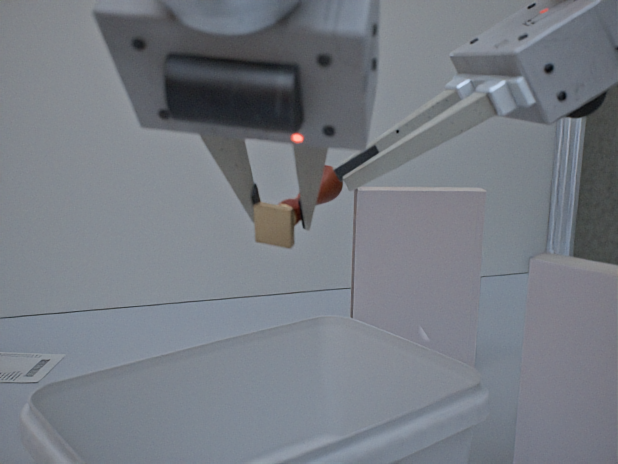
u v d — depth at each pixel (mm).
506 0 1034
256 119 314
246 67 307
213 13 268
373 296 732
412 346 543
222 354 544
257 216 444
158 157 916
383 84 998
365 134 339
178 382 522
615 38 412
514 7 1041
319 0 295
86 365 756
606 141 1255
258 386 567
